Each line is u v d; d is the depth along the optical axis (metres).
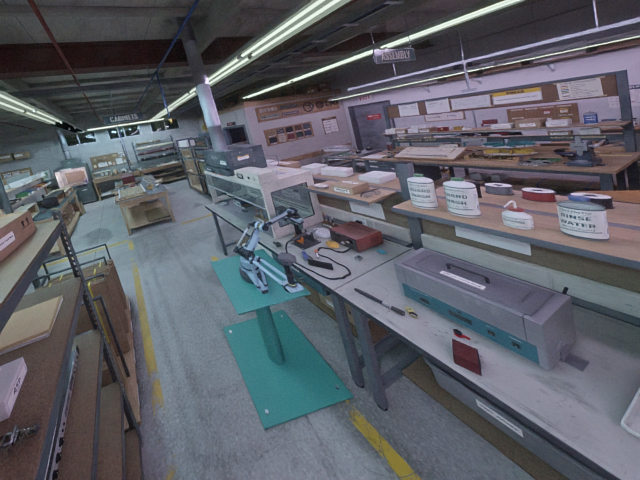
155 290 2.095
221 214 2.126
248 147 1.932
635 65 2.647
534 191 0.918
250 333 1.494
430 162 2.627
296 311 1.611
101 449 0.811
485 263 0.987
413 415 0.988
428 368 1.046
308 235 1.437
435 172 2.980
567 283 0.805
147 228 3.597
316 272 1.138
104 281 1.441
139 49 2.452
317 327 1.465
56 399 0.525
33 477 0.391
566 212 0.684
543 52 2.675
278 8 2.215
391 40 2.109
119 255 2.877
